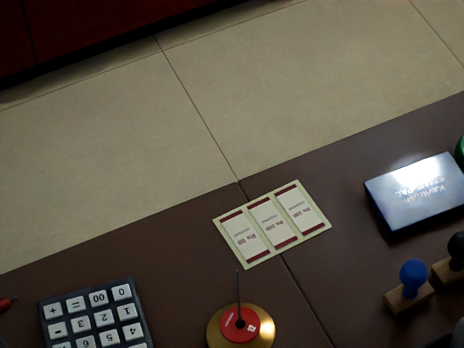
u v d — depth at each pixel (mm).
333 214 1155
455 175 1161
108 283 1096
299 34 2413
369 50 2375
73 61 2381
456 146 1194
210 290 1102
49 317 1068
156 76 2349
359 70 2338
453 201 1140
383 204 1141
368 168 1192
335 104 2280
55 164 2208
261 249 1128
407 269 1033
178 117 2273
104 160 2209
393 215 1132
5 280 1118
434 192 1148
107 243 1143
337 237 1136
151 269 1121
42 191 2166
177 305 1092
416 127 1226
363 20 2434
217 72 2349
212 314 1084
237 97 2302
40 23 2172
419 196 1145
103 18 2243
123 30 2296
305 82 2322
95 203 2142
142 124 2265
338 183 1180
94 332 1060
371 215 1152
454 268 1082
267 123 2254
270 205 1163
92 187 2167
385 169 1190
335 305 1085
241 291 1100
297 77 2332
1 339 1074
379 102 2279
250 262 1119
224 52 2386
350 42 2392
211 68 2357
